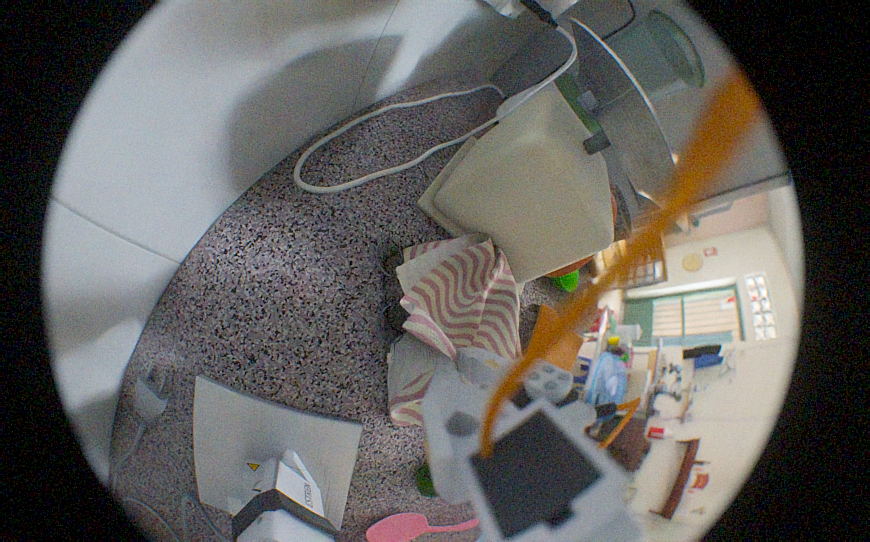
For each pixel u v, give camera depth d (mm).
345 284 194
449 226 246
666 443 1019
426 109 273
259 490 88
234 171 128
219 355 132
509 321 230
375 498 165
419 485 166
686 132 194
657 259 1422
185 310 121
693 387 1068
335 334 184
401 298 217
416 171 247
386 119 239
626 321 2715
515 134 141
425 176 252
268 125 124
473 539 204
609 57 53
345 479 150
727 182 160
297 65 94
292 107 130
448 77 316
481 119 329
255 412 130
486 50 313
